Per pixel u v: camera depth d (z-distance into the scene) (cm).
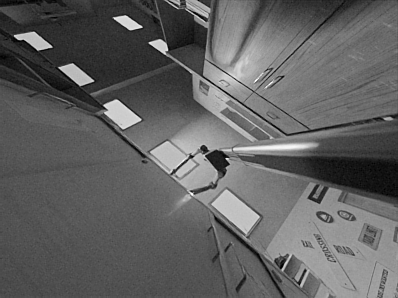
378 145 12.5
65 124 40.5
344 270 127.3
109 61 291.8
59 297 11.6
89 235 17.5
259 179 236.7
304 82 47.1
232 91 82.4
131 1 381.1
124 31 342.2
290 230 195.0
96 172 29.5
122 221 23.0
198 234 36.7
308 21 33.4
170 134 243.8
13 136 23.9
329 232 161.8
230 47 55.8
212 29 54.5
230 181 226.4
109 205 24.1
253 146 39.5
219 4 44.3
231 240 52.1
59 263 13.4
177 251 25.9
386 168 13.0
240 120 154.1
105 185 27.9
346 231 152.1
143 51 323.2
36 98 42.0
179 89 292.4
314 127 61.9
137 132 234.7
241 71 63.0
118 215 23.5
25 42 79.9
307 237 172.5
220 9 45.5
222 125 271.8
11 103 31.4
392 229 130.5
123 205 26.5
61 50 282.0
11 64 47.5
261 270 47.4
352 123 54.5
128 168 41.9
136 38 338.8
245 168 241.0
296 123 67.8
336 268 130.8
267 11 37.3
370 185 15.7
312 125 61.7
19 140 24.0
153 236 24.9
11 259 11.6
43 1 275.8
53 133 32.6
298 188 242.2
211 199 209.3
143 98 266.6
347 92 40.7
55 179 21.1
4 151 20.4
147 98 268.2
